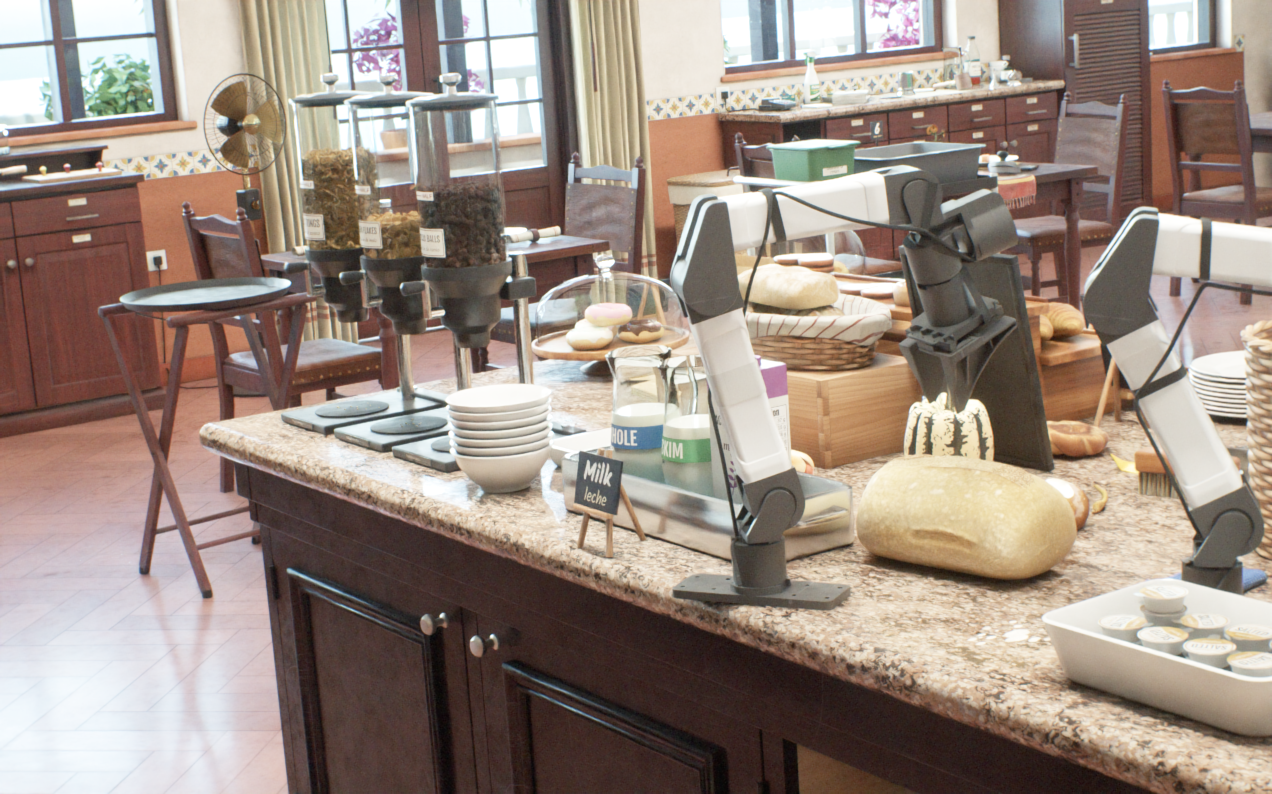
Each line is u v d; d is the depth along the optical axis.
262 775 4.522
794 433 3.055
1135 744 1.921
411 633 3.232
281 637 3.666
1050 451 2.903
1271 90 13.077
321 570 3.480
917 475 2.489
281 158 9.234
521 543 2.778
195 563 5.898
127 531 6.698
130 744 4.767
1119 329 2.134
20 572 6.296
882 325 3.024
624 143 10.256
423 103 3.111
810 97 10.823
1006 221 2.357
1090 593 2.357
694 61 10.569
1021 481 2.409
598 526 2.786
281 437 3.484
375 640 3.355
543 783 2.981
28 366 8.326
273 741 4.723
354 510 3.281
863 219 2.334
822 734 2.398
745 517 2.409
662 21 10.427
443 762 3.216
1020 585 2.404
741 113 10.515
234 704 4.989
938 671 2.141
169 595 5.943
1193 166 9.495
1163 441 2.171
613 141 10.257
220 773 4.551
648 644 2.644
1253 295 9.572
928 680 2.141
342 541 3.367
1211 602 2.126
